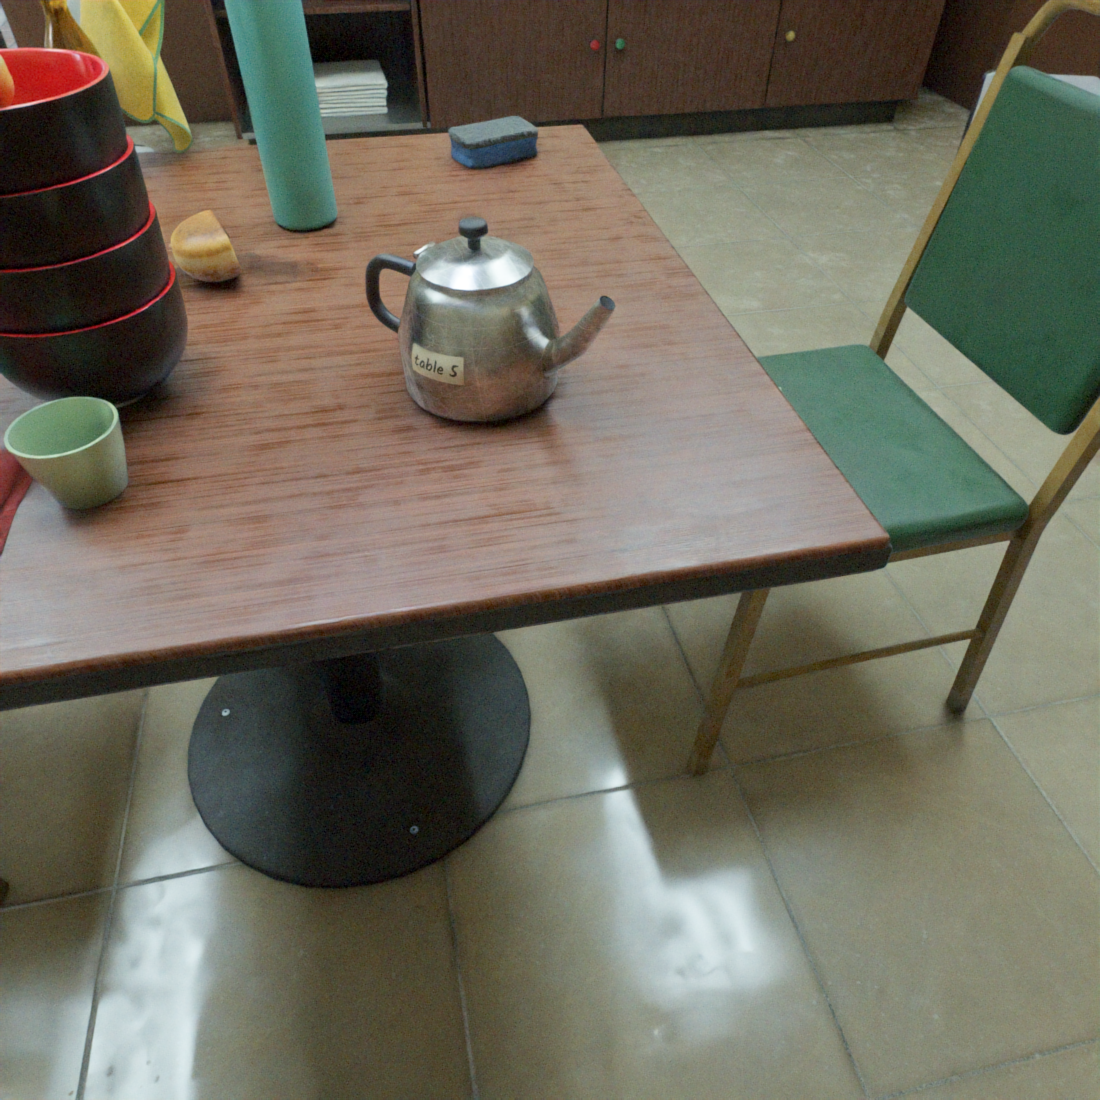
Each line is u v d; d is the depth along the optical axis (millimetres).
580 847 1178
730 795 1239
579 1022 1016
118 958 1065
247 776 1232
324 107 3086
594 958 1070
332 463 622
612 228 933
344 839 1164
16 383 616
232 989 1039
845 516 583
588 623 1481
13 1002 1027
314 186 890
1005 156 1035
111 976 1049
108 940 1081
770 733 1318
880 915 1113
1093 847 1185
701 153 3228
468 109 3051
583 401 684
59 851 1167
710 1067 982
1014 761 1285
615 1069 980
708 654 1433
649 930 1096
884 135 3399
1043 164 984
